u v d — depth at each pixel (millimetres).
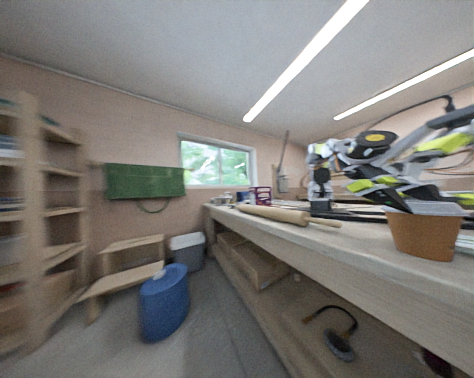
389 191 185
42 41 714
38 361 509
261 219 473
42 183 608
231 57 837
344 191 2024
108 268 825
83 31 678
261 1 596
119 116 1045
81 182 868
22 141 554
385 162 224
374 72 986
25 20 629
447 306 152
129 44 744
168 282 627
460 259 172
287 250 373
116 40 723
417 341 173
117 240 998
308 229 330
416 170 298
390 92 1165
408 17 673
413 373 312
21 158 550
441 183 1282
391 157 215
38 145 600
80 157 871
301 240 288
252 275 674
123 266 1009
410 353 350
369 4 619
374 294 209
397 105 1396
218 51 798
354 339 387
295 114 1489
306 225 358
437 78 1064
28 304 540
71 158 892
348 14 495
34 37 695
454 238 162
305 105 1338
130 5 593
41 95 836
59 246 812
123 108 1062
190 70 913
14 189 763
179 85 1035
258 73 957
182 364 483
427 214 167
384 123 1605
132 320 664
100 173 967
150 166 1071
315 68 935
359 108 1381
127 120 1072
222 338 565
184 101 1214
